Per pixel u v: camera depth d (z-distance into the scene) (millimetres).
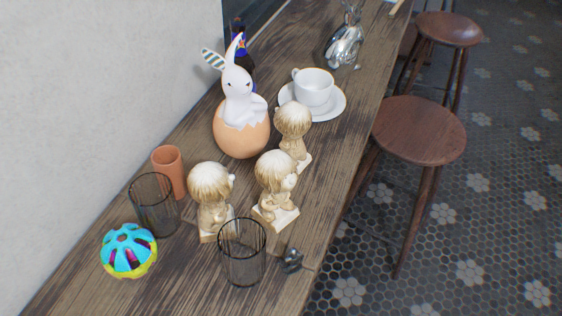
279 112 658
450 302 1517
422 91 2501
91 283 568
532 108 2419
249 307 552
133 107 670
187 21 745
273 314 546
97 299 551
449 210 1842
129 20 592
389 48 1051
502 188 1940
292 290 572
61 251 593
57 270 579
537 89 2574
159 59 699
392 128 1264
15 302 519
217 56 641
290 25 1125
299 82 858
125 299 553
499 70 2718
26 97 455
